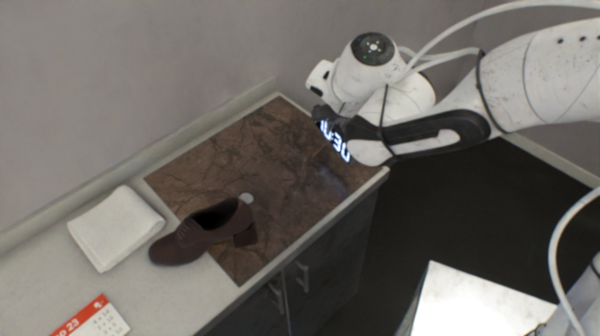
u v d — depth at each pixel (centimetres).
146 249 87.6
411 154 59.0
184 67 95.4
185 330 76.3
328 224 92.2
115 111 89.1
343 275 134.1
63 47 73.9
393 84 64.8
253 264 84.6
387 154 62.3
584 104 40.5
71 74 77.7
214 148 106.3
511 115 47.2
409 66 61.8
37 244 89.0
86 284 82.7
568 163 208.5
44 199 89.0
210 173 100.8
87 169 92.5
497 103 47.1
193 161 103.5
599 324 50.5
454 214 197.7
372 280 176.8
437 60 57.9
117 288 82.0
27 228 88.1
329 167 101.2
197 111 106.2
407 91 64.6
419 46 174.8
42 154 82.7
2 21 65.0
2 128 74.3
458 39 200.5
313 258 104.1
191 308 79.0
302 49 121.6
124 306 79.5
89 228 88.9
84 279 83.4
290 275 99.5
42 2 67.4
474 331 88.8
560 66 40.5
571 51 39.8
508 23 193.4
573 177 210.6
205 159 103.8
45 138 81.3
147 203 95.5
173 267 84.7
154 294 81.0
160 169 102.0
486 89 47.5
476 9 195.2
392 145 59.7
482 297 93.7
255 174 100.3
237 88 111.7
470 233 190.7
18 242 88.5
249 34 103.6
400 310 168.0
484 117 48.6
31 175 83.6
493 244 186.6
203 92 103.9
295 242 87.9
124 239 86.8
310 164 101.9
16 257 87.0
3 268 85.4
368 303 170.2
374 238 190.2
